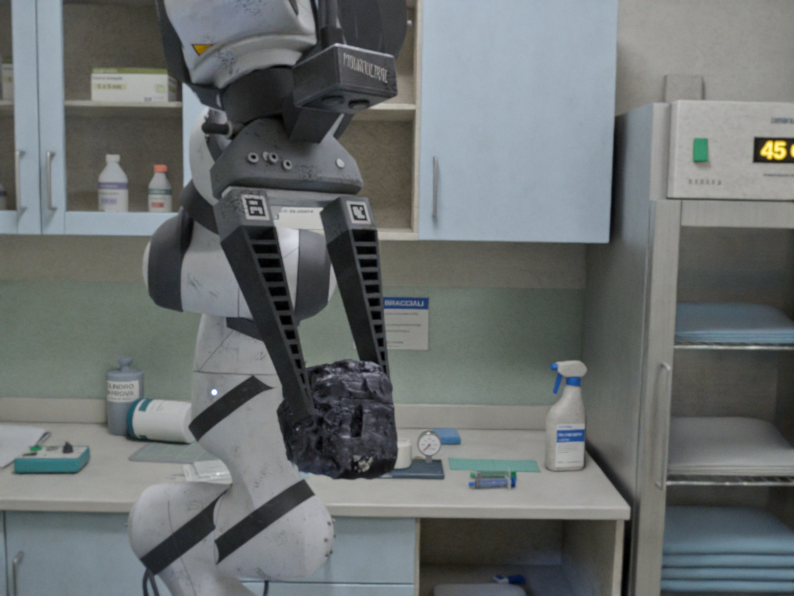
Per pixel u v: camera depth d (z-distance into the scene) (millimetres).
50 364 2405
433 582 2312
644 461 1811
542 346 2406
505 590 2191
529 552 2434
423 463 2049
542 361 2411
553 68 1978
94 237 2365
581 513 1813
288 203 504
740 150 1739
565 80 1981
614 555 1871
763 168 1743
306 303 958
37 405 2397
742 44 2315
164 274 924
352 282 505
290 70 504
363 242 511
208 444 1005
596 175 2006
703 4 2303
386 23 615
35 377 2409
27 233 2015
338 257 515
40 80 1975
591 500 1850
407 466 2006
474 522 2423
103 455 2112
